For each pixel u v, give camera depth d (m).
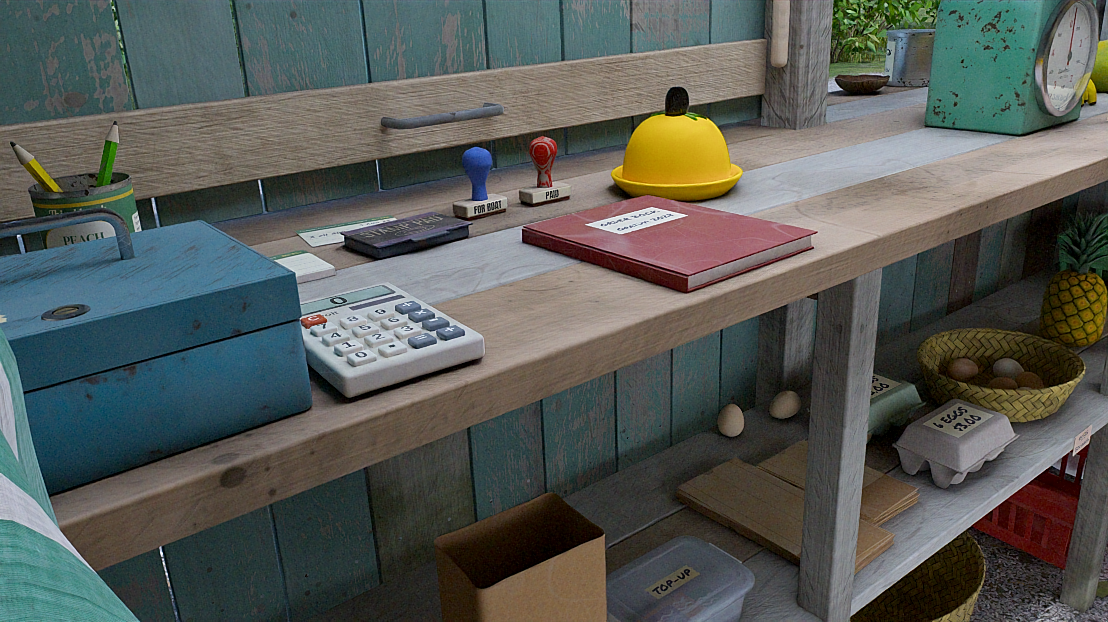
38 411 0.457
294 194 1.035
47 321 0.463
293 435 0.526
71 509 0.460
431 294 0.754
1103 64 1.650
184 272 0.535
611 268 0.795
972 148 1.239
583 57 1.247
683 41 1.359
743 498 1.279
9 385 0.221
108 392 0.476
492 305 0.722
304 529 1.132
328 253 0.886
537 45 1.194
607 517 1.279
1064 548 1.806
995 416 1.359
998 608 1.724
